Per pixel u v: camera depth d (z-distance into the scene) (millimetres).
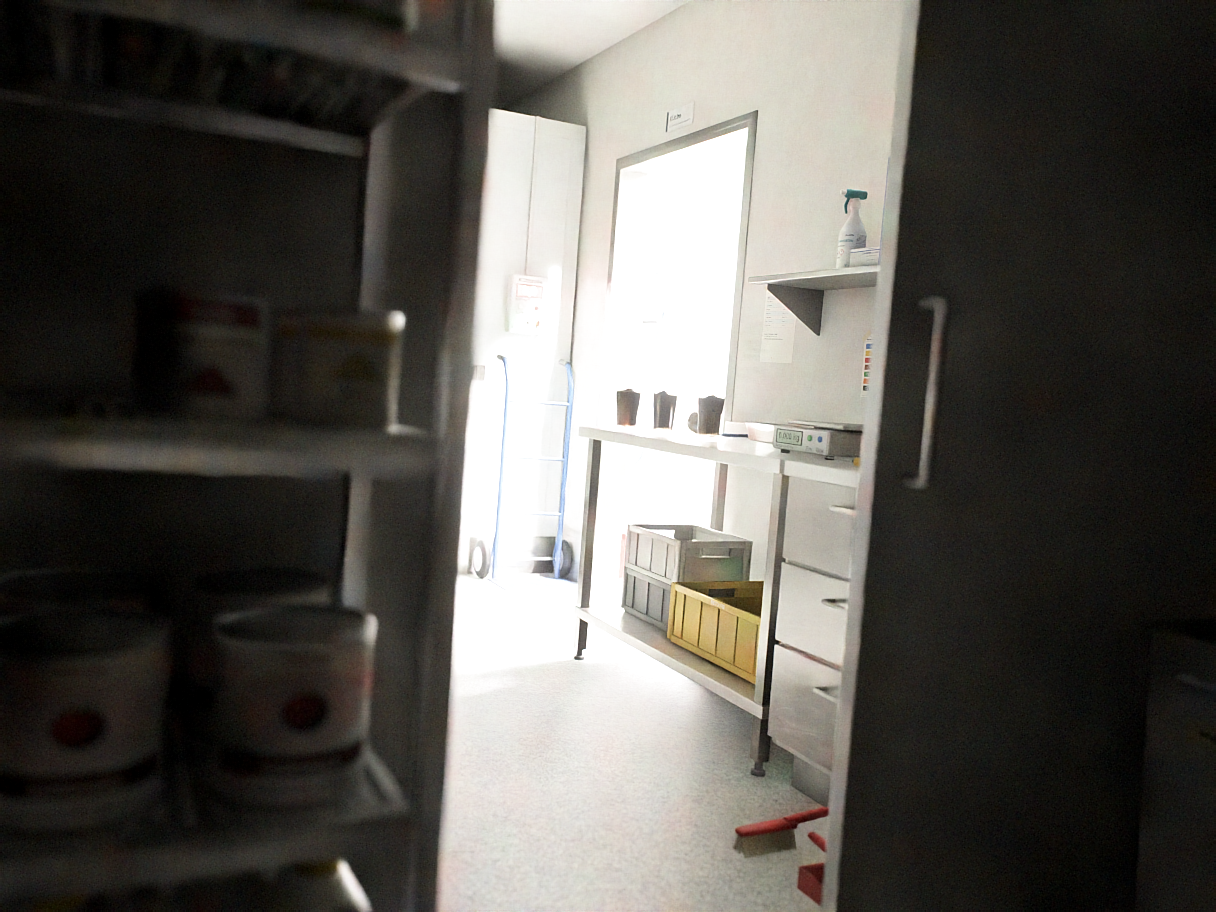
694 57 4706
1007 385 1917
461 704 3397
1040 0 1863
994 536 1938
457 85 1039
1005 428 1925
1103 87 1946
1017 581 1973
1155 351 2071
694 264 8694
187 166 1357
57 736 970
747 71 4320
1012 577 1966
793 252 3988
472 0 1035
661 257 5838
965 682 1940
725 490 4243
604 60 5538
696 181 8281
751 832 2446
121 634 1038
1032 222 1905
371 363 1058
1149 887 1982
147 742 1028
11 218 1281
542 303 5577
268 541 1442
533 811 2606
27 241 1290
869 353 3578
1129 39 1962
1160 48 1997
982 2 1810
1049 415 1968
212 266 1380
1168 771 1950
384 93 1207
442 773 1096
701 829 2576
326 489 1468
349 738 1101
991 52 1828
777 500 2907
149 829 1010
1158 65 1999
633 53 5242
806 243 3918
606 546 5469
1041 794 2050
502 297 5546
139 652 1007
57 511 1330
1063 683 2049
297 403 1068
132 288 1343
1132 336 2040
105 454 936
